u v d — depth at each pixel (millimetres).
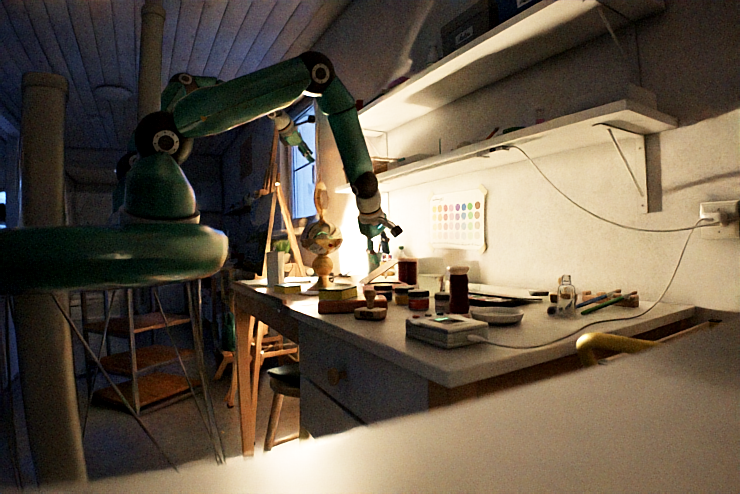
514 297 938
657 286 903
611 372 160
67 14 2047
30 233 602
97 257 639
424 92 1410
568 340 591
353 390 722
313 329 887
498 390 529
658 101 882
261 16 2305
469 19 1121
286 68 814
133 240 675
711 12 760
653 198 906
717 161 782
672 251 872
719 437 98
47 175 748
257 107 804
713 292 798
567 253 1112
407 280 1280
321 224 1201
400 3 1783
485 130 1367
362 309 793
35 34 2197
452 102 1507
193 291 5567
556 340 586
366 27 2059
